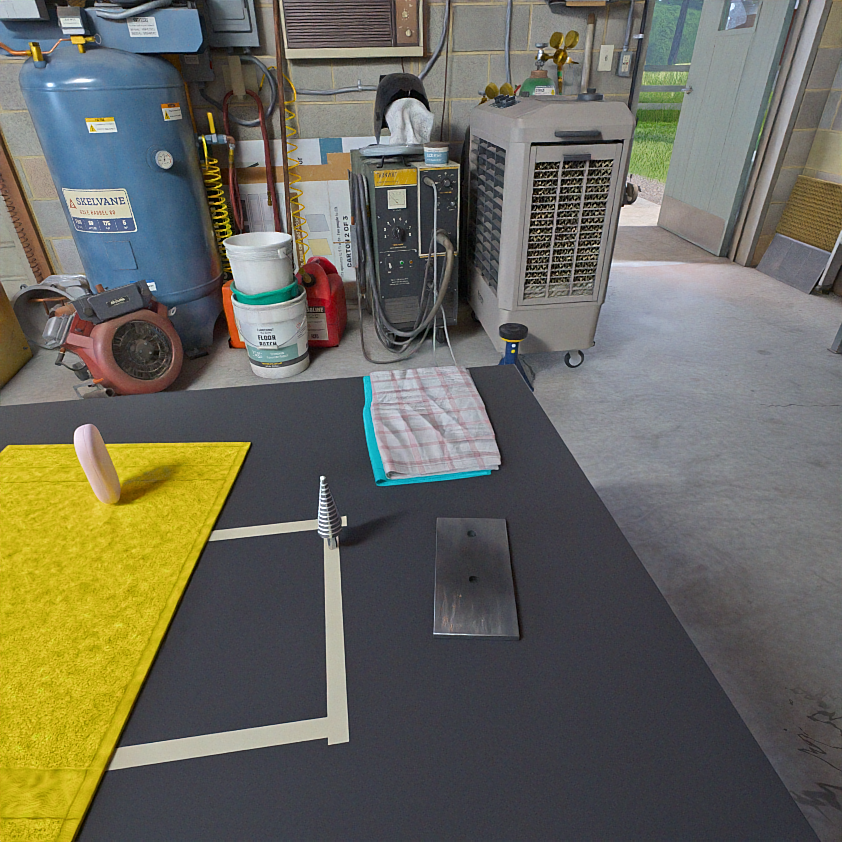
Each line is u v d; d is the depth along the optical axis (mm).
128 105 2108
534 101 2048
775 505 1703
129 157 2184
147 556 580
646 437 2024
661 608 518
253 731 428
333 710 441
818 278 3175
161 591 541
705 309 3059
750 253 3636
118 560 576
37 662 478
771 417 2122
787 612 1372
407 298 2490
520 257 2116
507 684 457
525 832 369
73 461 725
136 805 387
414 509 641
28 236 2988
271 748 418
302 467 712
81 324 2101
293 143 2920
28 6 1887
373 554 582
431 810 381
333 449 745
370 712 440
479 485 675
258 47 2706
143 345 2181
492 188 2318
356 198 2311
